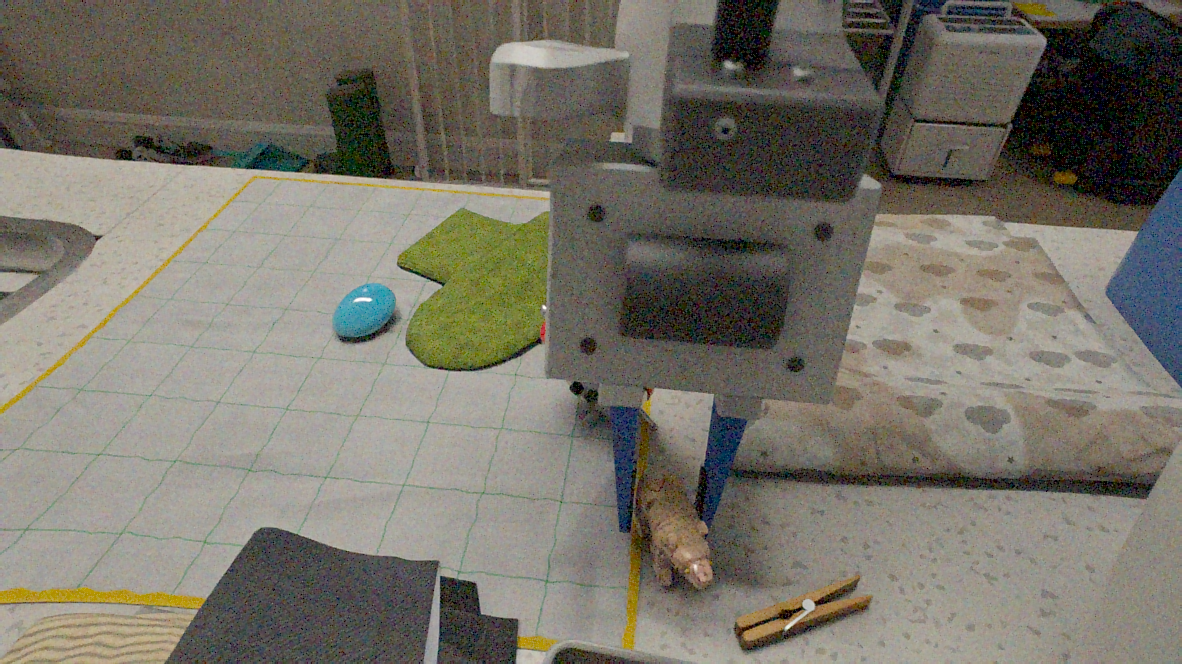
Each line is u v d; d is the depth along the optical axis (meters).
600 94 0.211
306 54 2.212
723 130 0.129
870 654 0.277
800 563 0.307
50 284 0.453
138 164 0.581
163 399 0.376
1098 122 2.306
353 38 2.158
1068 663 0.264
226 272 0.465
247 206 0.530
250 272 0.465
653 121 0.208
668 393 0.384
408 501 0.328
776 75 0.134
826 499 0.333
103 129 2.482
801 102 0.127
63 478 0.337
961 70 2.091
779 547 0.313
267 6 2.121
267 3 2.115
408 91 2.256
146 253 0.482
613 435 0.280
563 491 0.333
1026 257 0.476
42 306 0.437
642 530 0.309
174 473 0.339
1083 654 0.249
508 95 0.193
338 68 2.232
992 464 0.331
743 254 0.220
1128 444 0.328
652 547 0.291
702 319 0.220
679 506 0.282
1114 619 0.226
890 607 0.292
